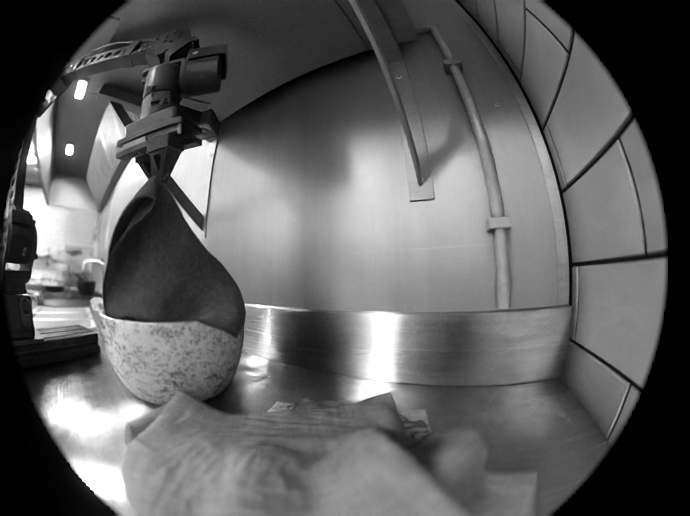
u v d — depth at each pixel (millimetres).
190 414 172
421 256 306
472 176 274
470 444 107
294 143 420
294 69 374
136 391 173
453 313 268
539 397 165
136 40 160
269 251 431
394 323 301
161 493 55
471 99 248
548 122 190
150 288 200
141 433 106
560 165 199
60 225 2343
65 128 841
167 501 51
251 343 422
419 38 302
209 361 218
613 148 73
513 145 242
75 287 1621
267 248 434
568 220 205
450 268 287
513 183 246
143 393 174
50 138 695
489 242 263
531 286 232
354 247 353
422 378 277
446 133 291
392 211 328
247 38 268
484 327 246
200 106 437
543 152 217
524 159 235
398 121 326
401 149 323
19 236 91
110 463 64
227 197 507
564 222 213
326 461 129
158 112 182
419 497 69
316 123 399
